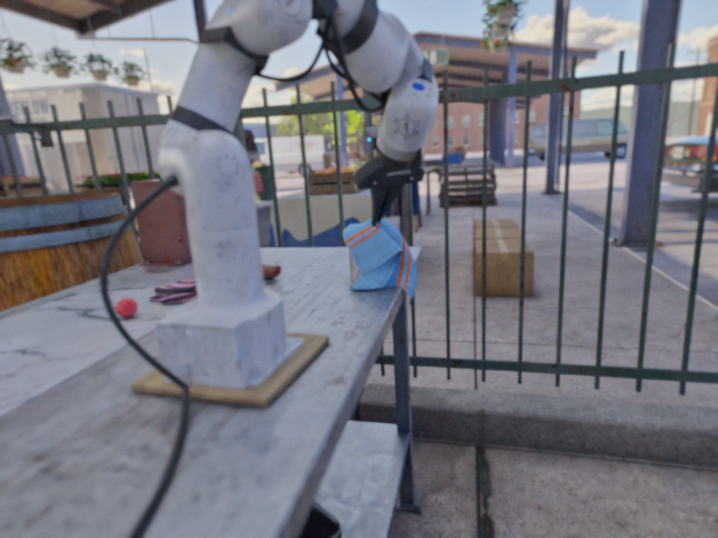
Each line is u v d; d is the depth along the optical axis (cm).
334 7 57.3
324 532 91.8
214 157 50.9
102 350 68.2
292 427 46.2
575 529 130.2
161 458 42.7
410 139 70.4
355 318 75.4
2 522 36.7
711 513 134.3
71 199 165.4
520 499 141.5
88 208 132.4
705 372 152.4
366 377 61.1
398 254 92.1
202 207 52.1
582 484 146.6
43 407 53.4
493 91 145.9
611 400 167.9
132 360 64.5
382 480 116.4
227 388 52.6
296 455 41.8
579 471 152.2
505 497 142.6
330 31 60.9
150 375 57.1
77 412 51.8
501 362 166.7
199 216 52.5
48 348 70.3
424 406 170.4
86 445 45.6
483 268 160.6
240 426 46.9
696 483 145.5
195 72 61.7
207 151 50.9
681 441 152.0
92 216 133.1
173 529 34.5
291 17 53.5
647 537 127.0
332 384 54.2
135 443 45.3
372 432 136.2
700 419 154.9
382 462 123.0
